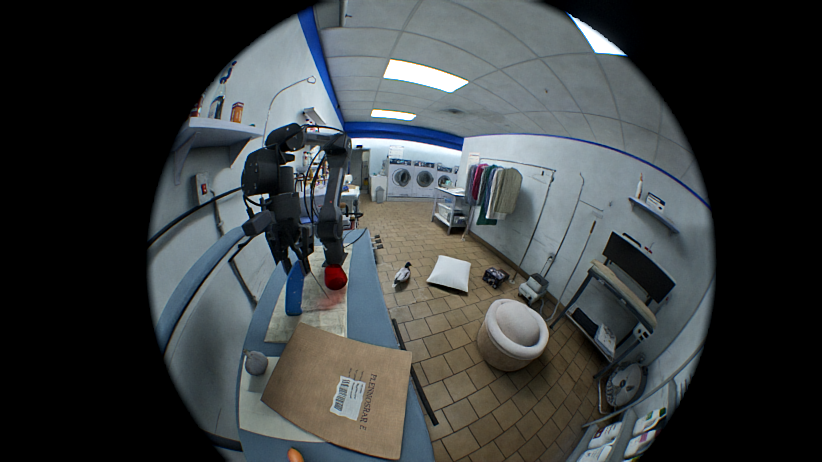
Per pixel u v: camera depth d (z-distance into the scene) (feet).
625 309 2.705
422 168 16.685
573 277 4.972
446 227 11.997
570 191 4.490
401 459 0.372
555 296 5.833
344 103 6.443
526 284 5.893
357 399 0.617
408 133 14.384
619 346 2.525
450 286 5.932
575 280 4.887
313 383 0.604
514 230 7.731
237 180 0.990
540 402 2.497
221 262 0.578
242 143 0.686
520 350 2.936
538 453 1.261
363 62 2.544
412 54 2.418
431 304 5.331
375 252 7.644
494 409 2.534
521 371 3.387
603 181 3.028
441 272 6.175
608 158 2.467
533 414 2.249
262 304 0.919
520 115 6.233
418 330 4.386
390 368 0.829
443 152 21.456
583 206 4.127
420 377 3.204
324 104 3.962
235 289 1.131
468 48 1.838
